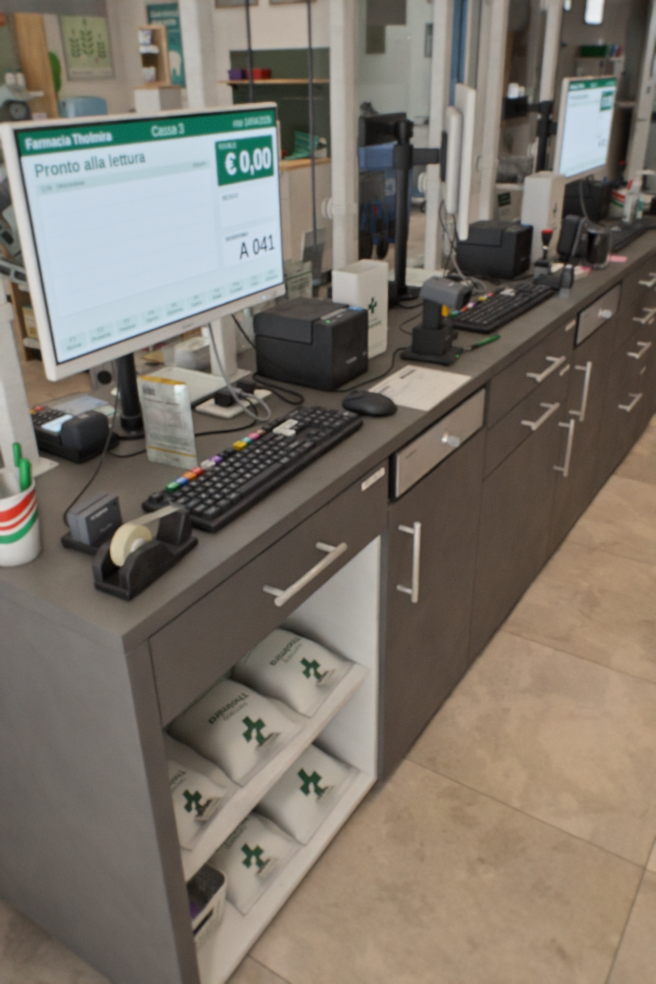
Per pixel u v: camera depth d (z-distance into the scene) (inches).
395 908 64.12
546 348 81.12
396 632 65.72
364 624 64.26
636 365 120.68
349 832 70.52
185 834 51.50
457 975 59.34
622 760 77.22
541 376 76.61
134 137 43.97
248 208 53.39
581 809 72.27
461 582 76.55
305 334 62.80
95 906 52.44
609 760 77.25
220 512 45.52
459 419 65.76
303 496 48.69
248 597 45.56
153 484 50.42
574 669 88.83
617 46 240.21
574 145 107.63
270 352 65.49
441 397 62.53
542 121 112.73
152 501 46.90
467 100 70.83
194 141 47.80
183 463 52.23
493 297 84.81
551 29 118.39
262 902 61.02
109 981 59.38
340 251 80.59
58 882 54.39
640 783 74.74
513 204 225.48
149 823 43.26
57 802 48.97
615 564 107.09
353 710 69.32
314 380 64.16
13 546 41.73
